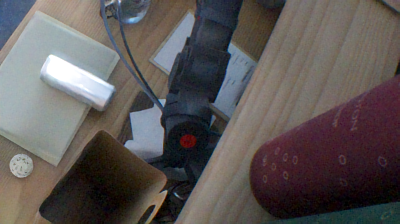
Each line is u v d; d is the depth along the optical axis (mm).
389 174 283
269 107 512
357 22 536
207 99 699
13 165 931
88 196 931
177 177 908
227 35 652
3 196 932
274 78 519
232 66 983
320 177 362
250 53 996
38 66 979
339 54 526
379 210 238
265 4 1009
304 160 381
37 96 966
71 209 926
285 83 518
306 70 522
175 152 694
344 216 271
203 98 699
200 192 491
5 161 948
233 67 983
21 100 964
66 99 964
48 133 949
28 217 923
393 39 532
